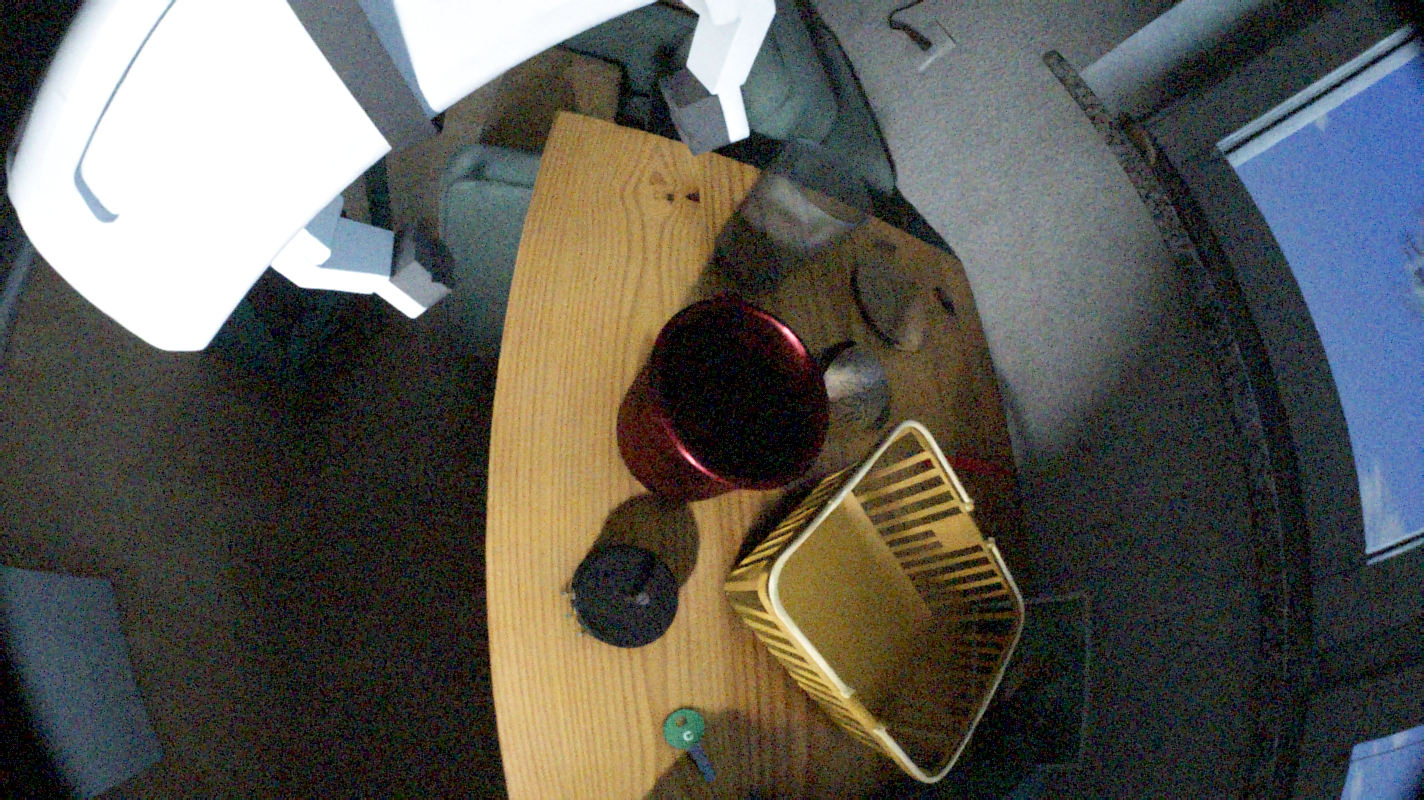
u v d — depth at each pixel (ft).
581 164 0.976
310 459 2.186
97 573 0.851
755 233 1.177
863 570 0.997
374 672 2.014
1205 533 0.863
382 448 2.484
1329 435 0.665
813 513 0.684
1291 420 0.807
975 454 1.367
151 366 1.499
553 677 0.643
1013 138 1.507
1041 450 1.412
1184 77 1.009
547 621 0.671
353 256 0.274
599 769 0.616
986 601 1.201
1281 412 0.874
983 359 1.577
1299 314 0.768
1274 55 0.577
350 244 0.275
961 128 1.744
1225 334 0.791
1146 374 1.087
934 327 1.462
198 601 1.423
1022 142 1.471
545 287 0.847
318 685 1.768
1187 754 0.697
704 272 1.050
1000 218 1.593
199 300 0.170
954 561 0.918
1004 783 0.709
